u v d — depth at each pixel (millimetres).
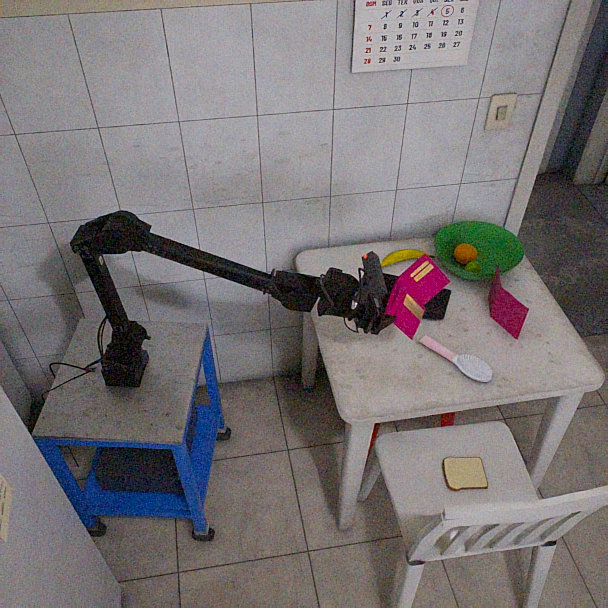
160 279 2124
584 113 3405
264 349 2481
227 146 1799
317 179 1934
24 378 2370
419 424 2458
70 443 1688
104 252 1402
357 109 1782
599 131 3337
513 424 2461
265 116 1751
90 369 1819
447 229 2048
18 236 1903
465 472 1813
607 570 2068
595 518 2193
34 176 1766
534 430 2442
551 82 1811
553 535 1649
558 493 2258
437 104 1813
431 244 2119
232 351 2458
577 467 2331
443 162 1967
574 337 1832
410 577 1693
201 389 2569
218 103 1699
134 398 1749
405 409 1652
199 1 1503
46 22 1480
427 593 2013
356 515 2195
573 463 2343
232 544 2121
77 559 1536
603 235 3274
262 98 1710
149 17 1511
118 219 1384
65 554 1445
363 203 2032
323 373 2630
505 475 1819
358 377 1725
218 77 1647
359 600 1997
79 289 2096
